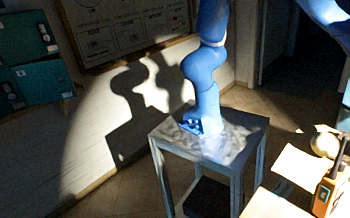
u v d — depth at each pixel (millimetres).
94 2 1383
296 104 2531
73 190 1647
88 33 1405
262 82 3056
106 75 1601
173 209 1321
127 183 1805
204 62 784
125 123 1851
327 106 870
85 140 1612
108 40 1520
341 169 440
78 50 1376
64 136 1486
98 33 1454
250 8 2530
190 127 1025
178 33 2014
